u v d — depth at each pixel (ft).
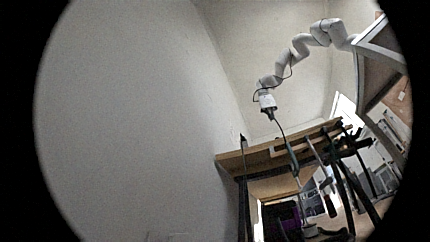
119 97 0.648
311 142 1.217
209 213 1.182
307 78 8.111
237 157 1.739
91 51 0.424
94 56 0.452
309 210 10.322
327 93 8.645
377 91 0.661
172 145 1.088
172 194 0.830
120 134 0.596
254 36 6.457
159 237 0.475
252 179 1.813
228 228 1.417
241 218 1.205
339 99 7.549
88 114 0.403
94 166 0.361
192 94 1.904
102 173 0.391
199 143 1.634
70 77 0.296
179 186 0.953
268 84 2.345
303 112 10.506
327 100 8.993
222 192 1.759
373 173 3.409
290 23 5.597
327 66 7.141
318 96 9.170
